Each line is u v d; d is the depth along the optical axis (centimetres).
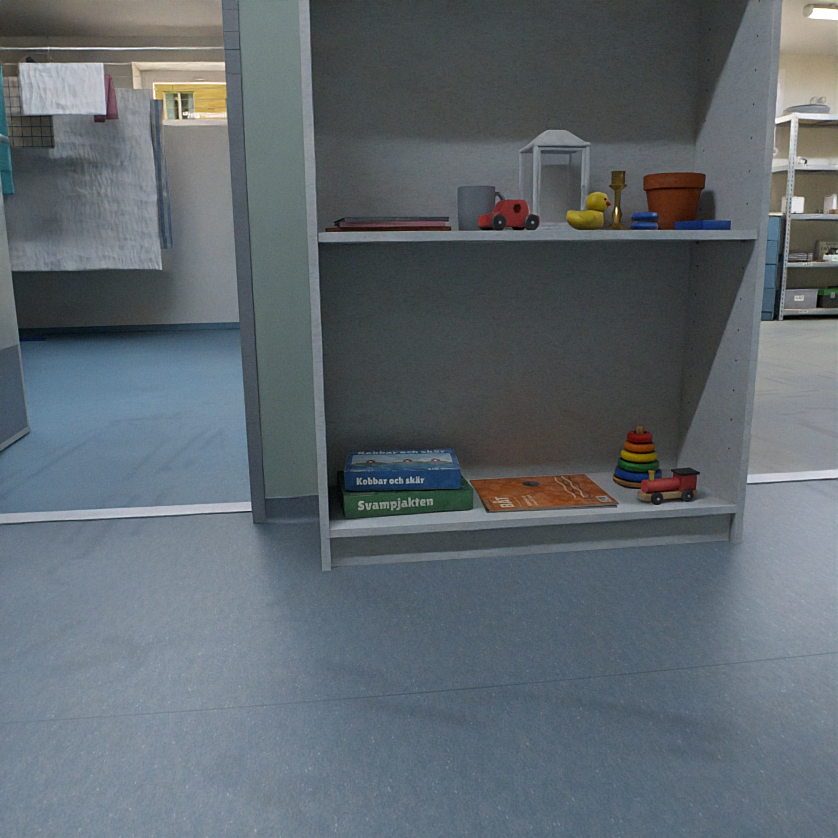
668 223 157.4
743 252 150.2
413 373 170.2
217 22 559.0
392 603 133.9
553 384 175.1
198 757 92.5
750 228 147.2
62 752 93.3
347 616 129.2
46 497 195.4
